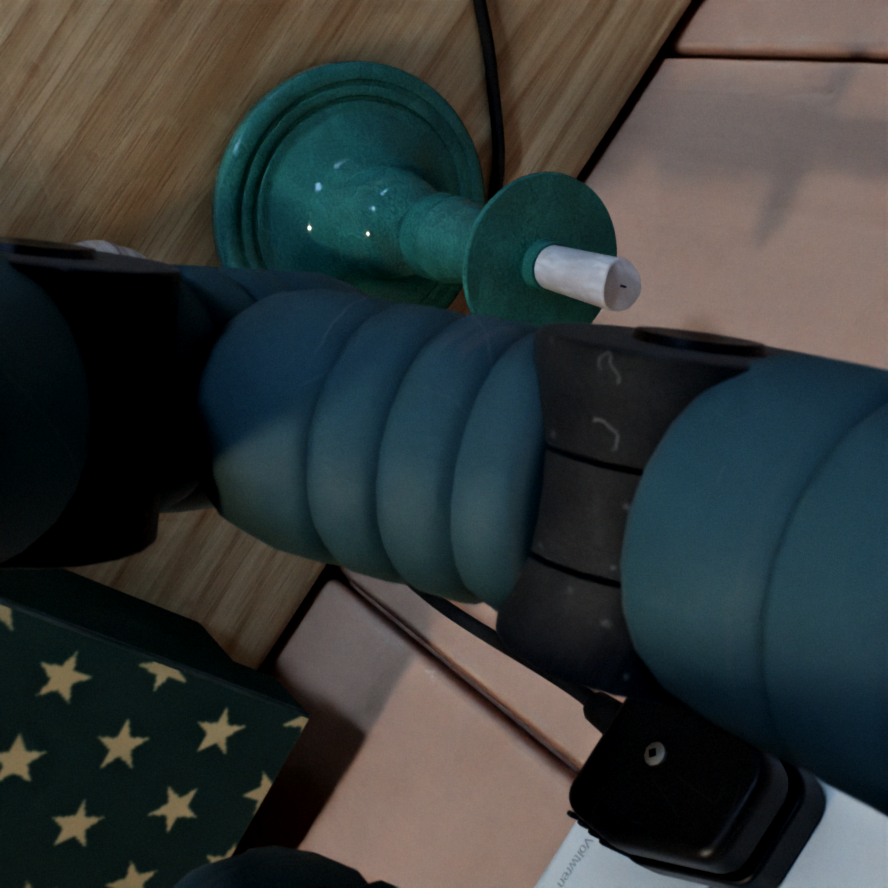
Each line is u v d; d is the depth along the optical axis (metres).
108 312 0.066
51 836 0.367
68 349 0.063
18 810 0.360
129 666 0.364
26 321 0.061
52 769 0.361
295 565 0.478
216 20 0.407
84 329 0.066
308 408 0.067
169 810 0.384
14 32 0.379
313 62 0.427
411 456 0.063
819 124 0.417
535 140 0.477
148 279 0.068
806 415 0.051
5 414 0.058
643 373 0.057
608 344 0.058
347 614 0.471
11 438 0.058
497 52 0.459
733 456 0.052
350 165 0.415
